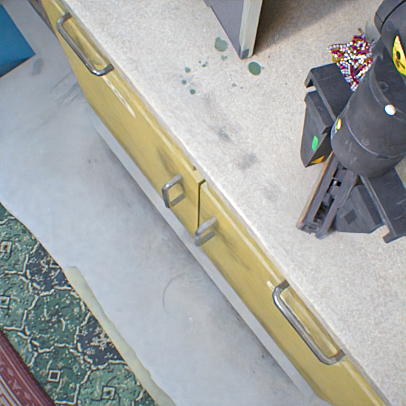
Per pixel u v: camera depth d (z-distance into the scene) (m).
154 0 0.553
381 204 0.386
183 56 0.537
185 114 0.523
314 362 0.851
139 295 1.271
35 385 1.206
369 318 0.479
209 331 1.253
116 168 1.342
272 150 0.515
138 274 1.282
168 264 1.288
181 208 1.037
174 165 0.777
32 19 1.441
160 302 1.267
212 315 1.262
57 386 1.211
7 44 1.416
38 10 1.336
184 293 1.273
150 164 1.009
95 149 1.353
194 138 0.517
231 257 0.886
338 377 0.745
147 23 0.546
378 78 0.316
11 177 1.334
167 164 0.828
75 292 1.264
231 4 0.481
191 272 1.285
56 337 1.238
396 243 0.496
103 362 1.226
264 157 0.513
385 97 0.311
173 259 1.291
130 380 1.218
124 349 1.238
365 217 0.402
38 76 1.399
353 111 0.352
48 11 0.862
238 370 1.233
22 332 1.239
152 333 1.250
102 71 0.643
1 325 1.241
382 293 0.485
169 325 1.255
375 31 0.548
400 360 0.470
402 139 0.333
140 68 0.534
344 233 0.497
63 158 1.346
